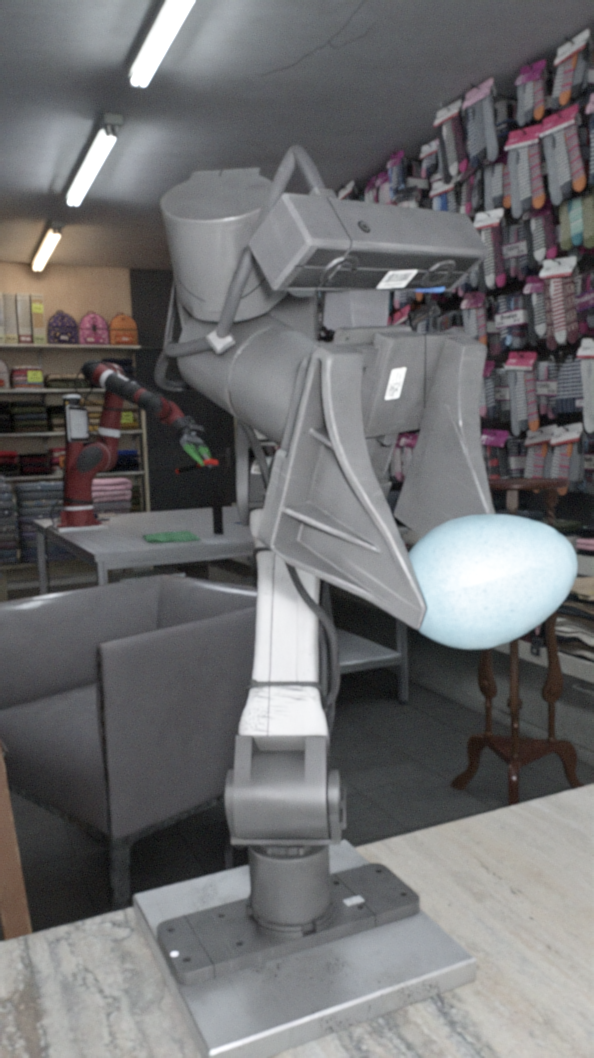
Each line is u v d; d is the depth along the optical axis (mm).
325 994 554
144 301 7424
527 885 713
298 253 326
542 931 646
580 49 3293
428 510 424
